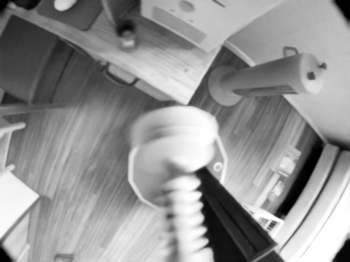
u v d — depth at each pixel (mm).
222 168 1003
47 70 1007
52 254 1196
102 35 368
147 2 290
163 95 612
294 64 480
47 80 1018
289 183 1418
